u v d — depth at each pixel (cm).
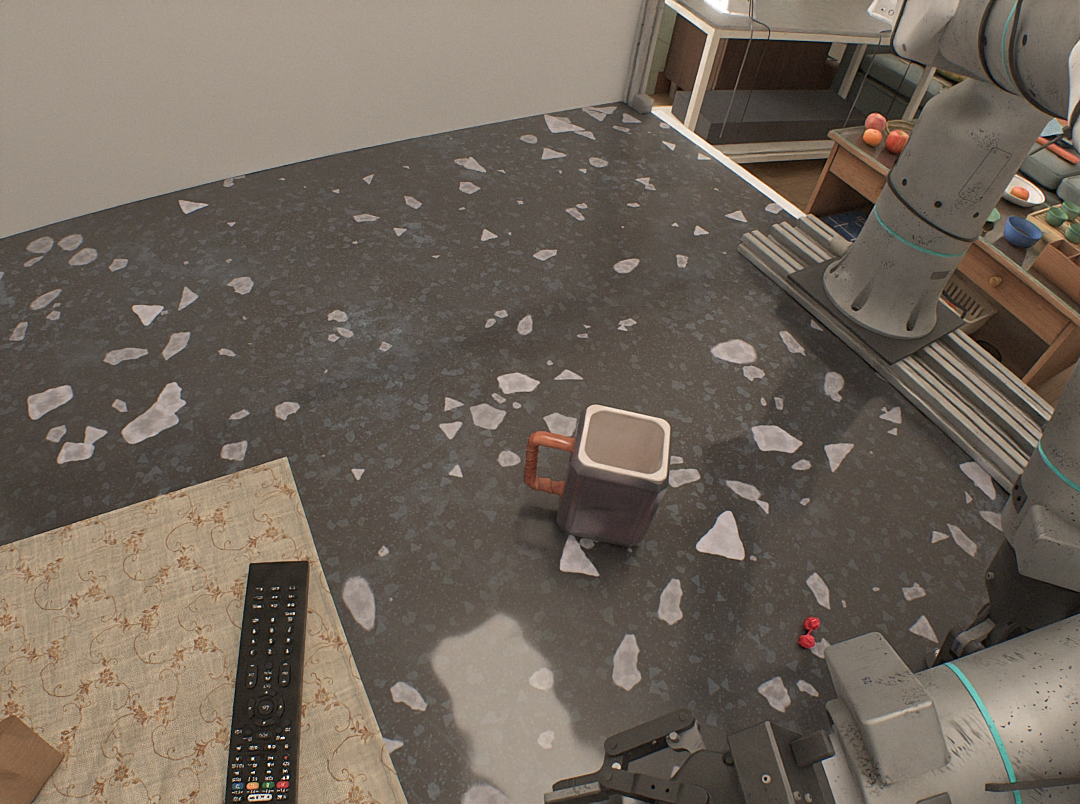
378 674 51.3
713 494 66.3
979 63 49.6
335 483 62.7
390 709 49.6
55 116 75.7
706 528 63.6
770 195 108.1
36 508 56.9
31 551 54.0
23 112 73.1
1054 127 249.0
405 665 52.1
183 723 46.8
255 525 58.7
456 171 101.8
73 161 80.8
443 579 57.4
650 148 113.5
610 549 61.1
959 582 61.9
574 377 75.1
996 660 31.8
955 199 67.5
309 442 65.5
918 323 79.9
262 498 60.6
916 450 73.1
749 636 56.6
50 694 46.4
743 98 274.9
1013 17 42.1
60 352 69.6
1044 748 27.6
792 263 89.6
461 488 63.8
